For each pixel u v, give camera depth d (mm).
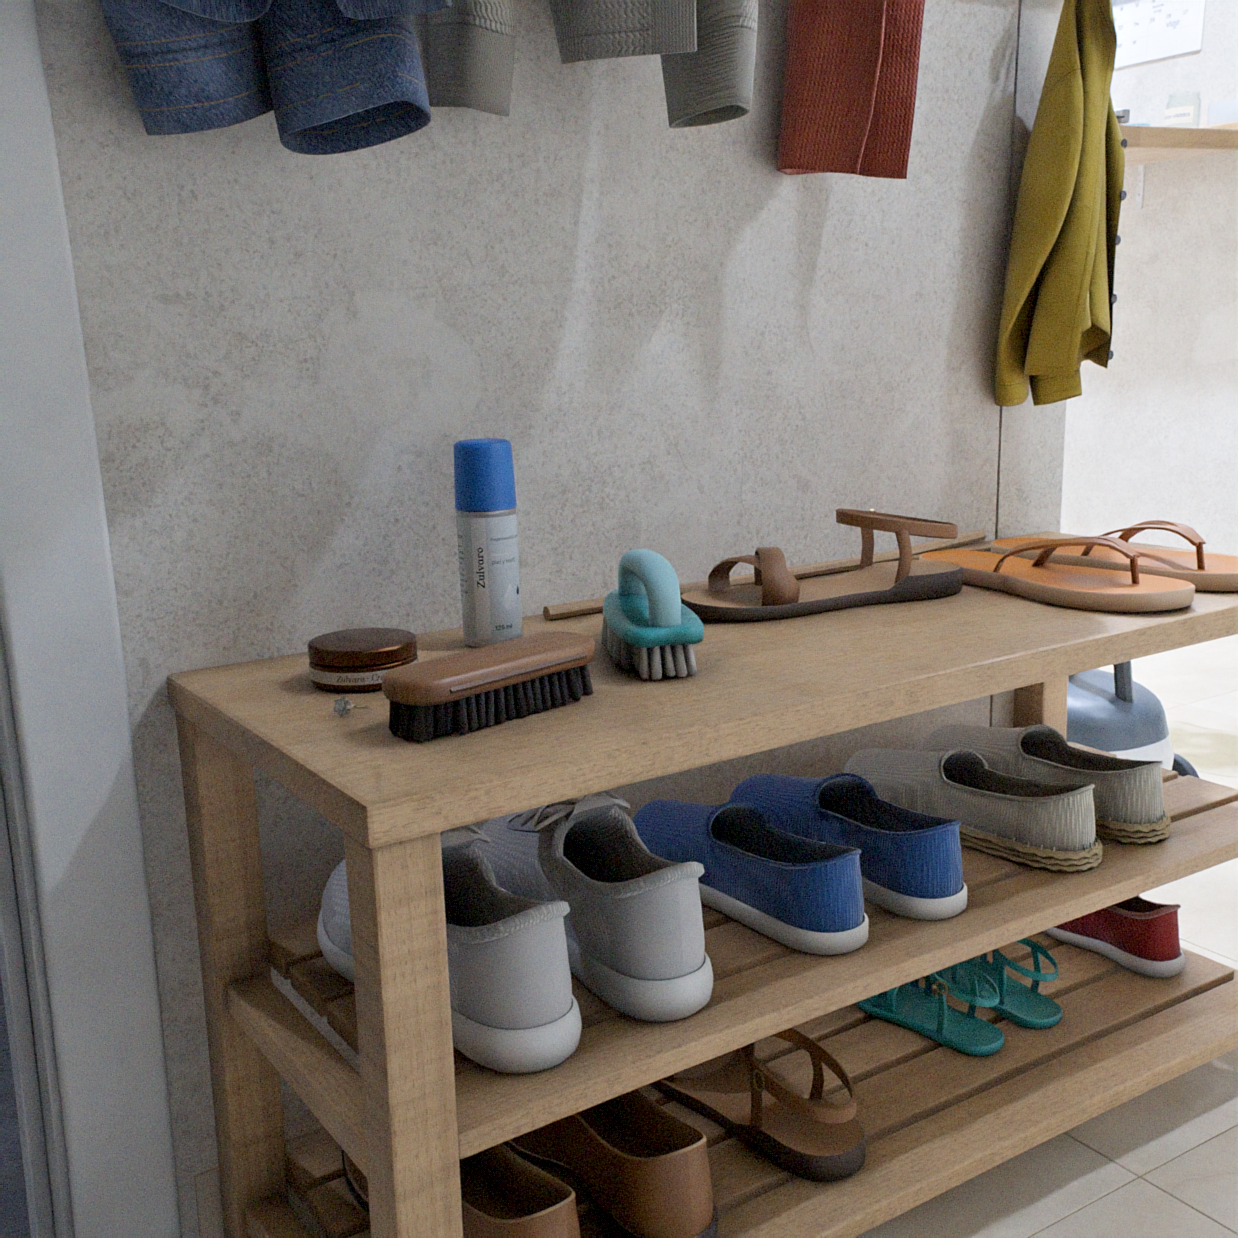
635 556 964
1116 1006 1262
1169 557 1231
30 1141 1027
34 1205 1038
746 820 1110
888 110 1196
